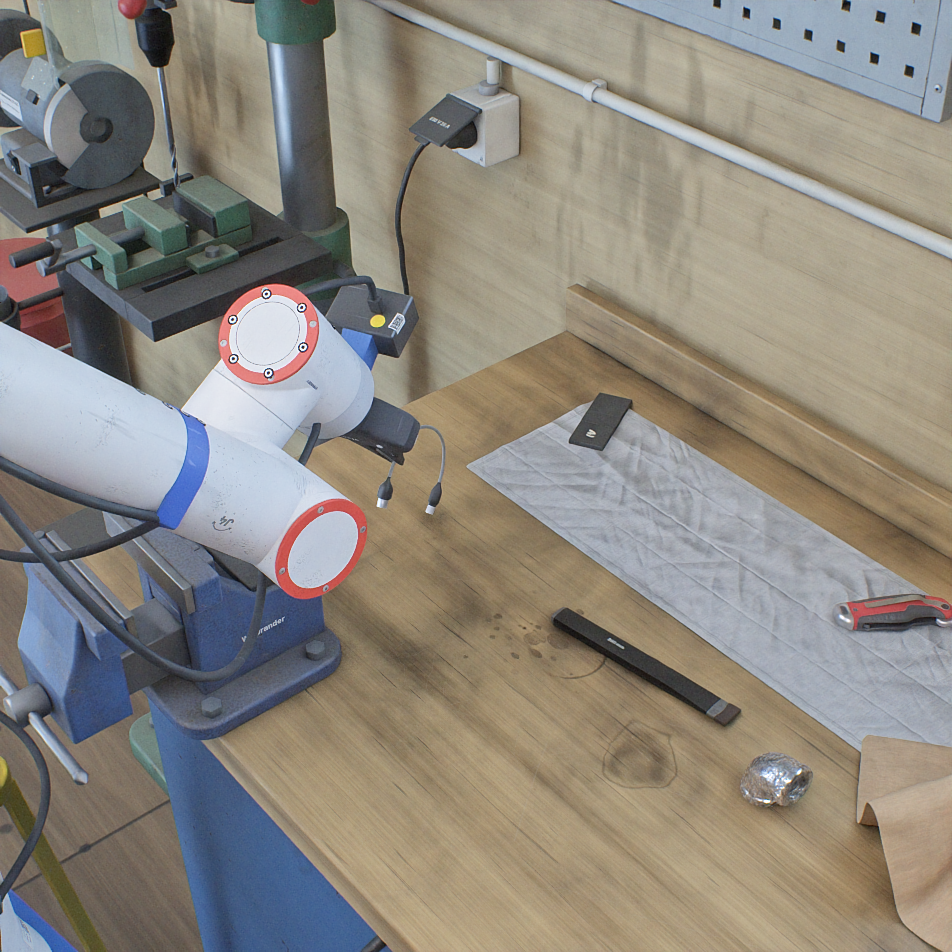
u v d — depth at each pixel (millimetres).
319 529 1022
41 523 2915
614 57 1577
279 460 1024
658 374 1687
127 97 2166
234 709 1275
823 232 1443
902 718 1273
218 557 1299
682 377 1656
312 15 1767
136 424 887
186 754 1563
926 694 1296
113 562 1462
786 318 1532
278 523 1001
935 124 1288
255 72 2203
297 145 1875
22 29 2324
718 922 1113
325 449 1608
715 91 1480
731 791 1215
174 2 1639
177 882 2217
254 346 1088
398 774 1237
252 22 2151
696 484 1545
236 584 1261
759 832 1181
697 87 1498
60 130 2139
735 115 1472
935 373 1403
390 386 2266
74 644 1169
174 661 1276
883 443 1494
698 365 1626
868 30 1283
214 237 1829
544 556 1459
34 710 1213
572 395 1684
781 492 1534
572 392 1689
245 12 2155
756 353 1589
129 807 2335
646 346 1684
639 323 1692
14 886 2214
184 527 957
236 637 1276
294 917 1492
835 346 1493
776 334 1553
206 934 1830
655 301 1688
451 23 1777
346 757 1253
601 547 1467
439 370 2131
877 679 1313
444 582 1430
